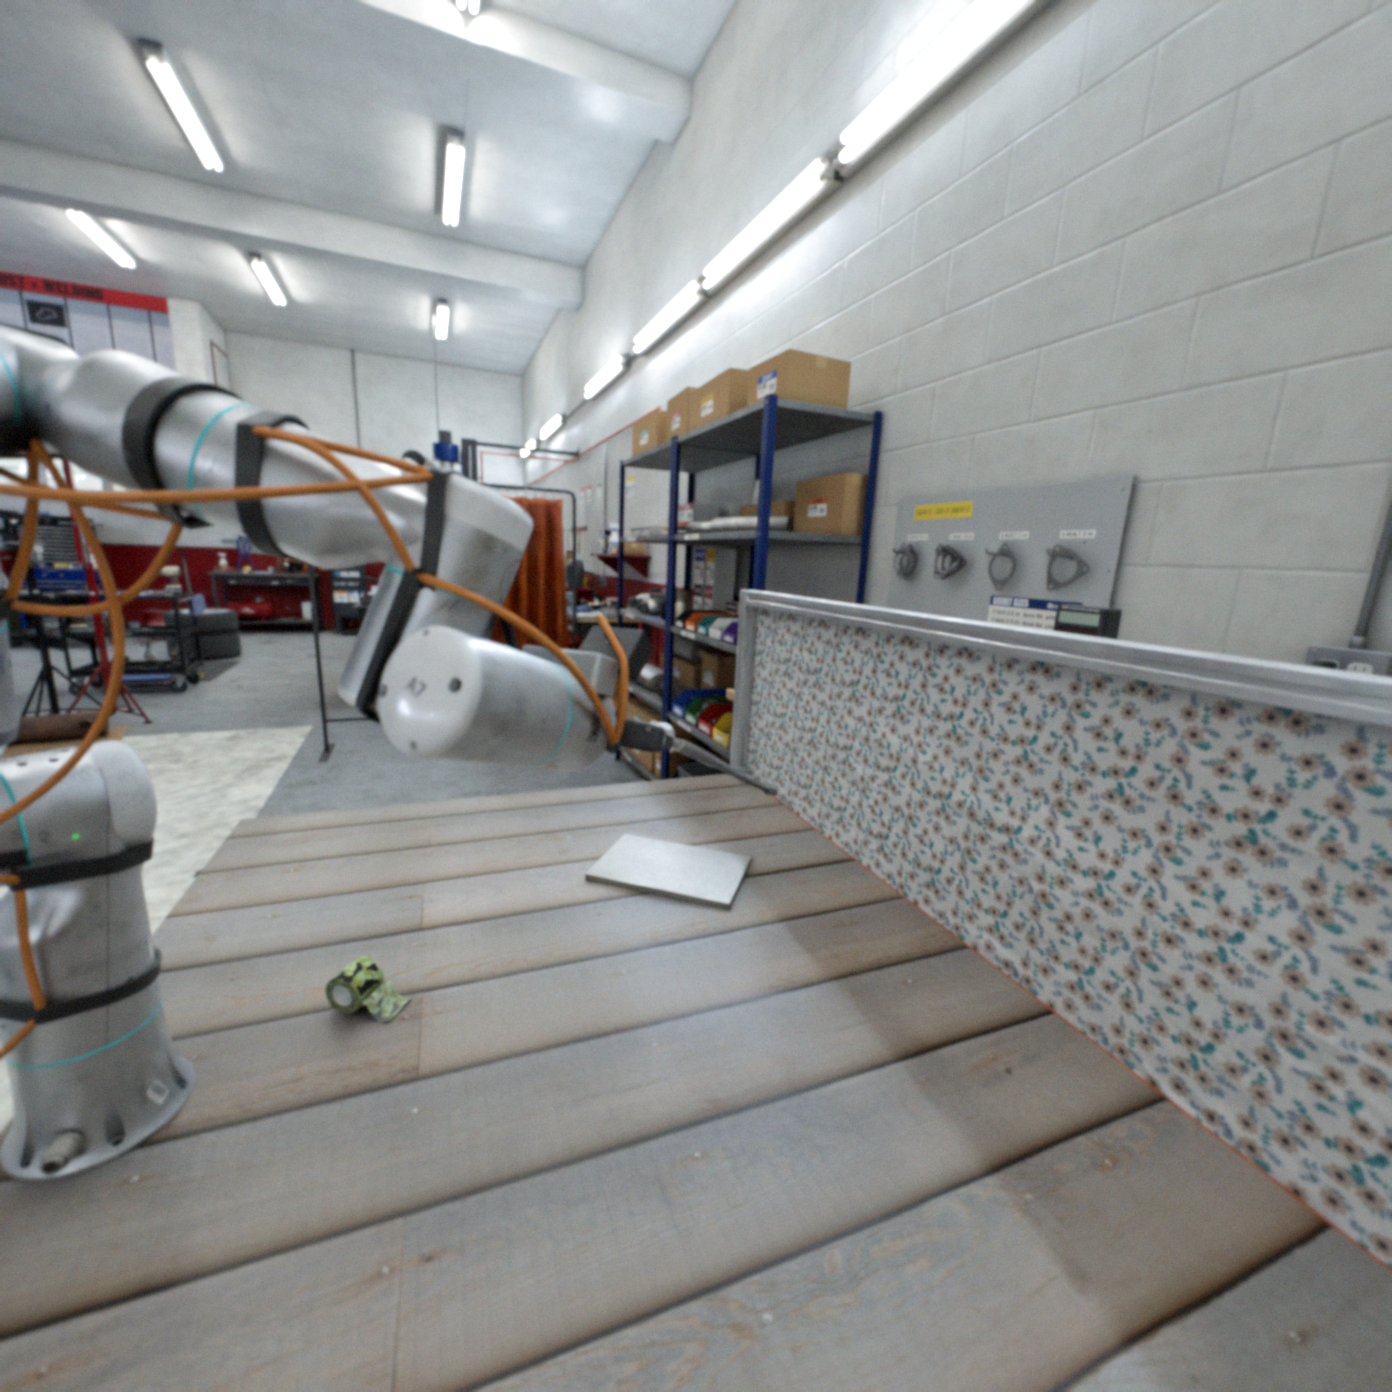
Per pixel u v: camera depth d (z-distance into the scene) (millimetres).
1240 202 1319
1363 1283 582
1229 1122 715
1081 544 1653
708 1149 686
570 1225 603
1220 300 1360
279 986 909
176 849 2769
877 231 2344
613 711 593
